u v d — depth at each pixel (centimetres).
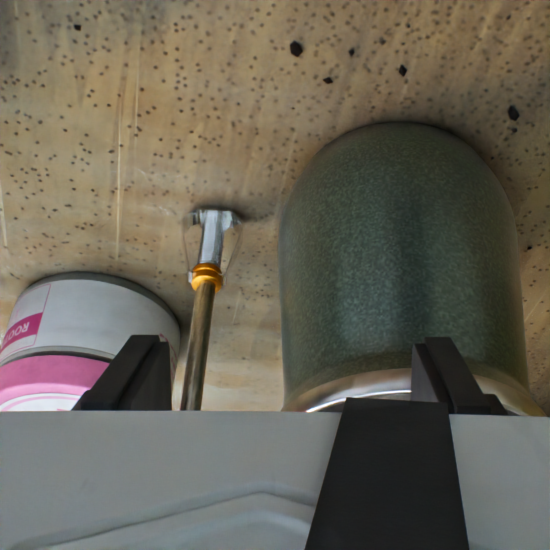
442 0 23.1
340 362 21.1
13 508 6.8
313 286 23.2
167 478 7.3
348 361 20.9
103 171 28.9
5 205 30.5
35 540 6.3
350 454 7.3
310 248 24.1
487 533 6.4
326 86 25.6
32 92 26.3
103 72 25.6
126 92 26.1
